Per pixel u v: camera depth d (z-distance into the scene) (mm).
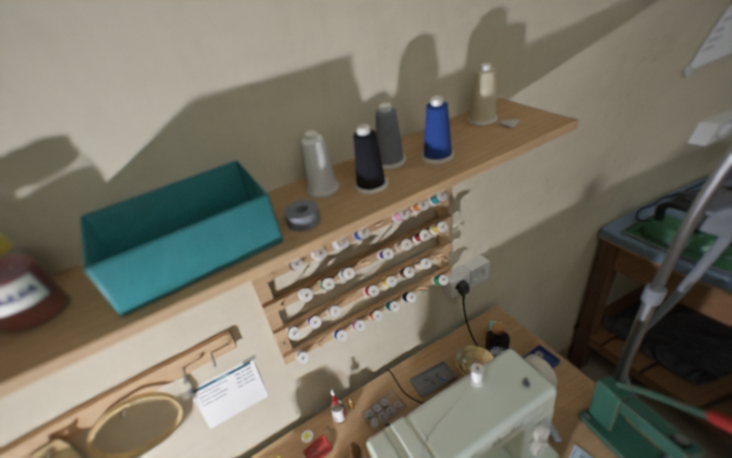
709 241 1299
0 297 523
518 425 797
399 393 1158
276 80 673
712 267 1270
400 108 820
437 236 1069
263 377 1011
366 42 718
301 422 1182
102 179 622
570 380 1121
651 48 1112
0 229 600
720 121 1395
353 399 1165
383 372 1271
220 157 690
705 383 1615
